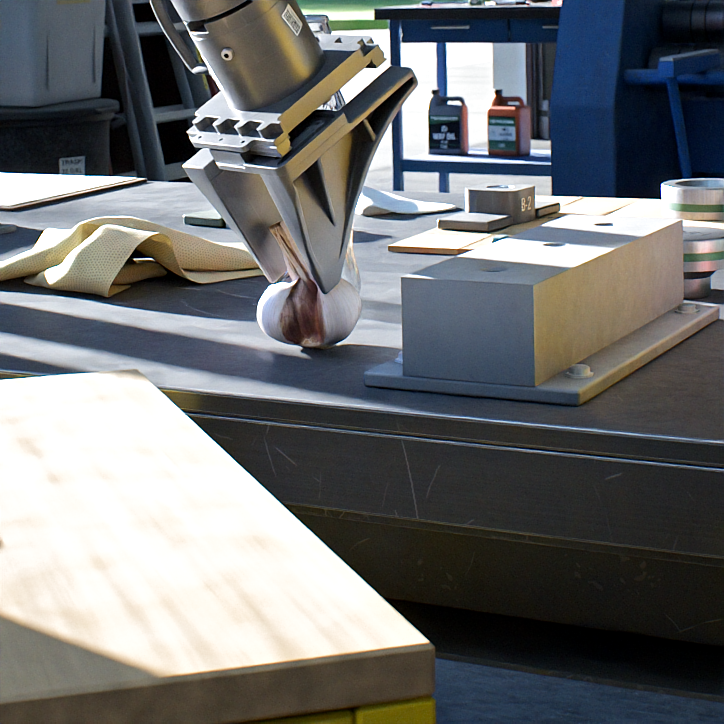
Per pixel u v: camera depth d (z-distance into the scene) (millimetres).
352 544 1046
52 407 840
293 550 625
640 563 964
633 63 4930
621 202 1560
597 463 836
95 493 700
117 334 1083
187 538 642
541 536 853
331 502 903
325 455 903
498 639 997
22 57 5775
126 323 1116
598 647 980
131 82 6432
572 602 984
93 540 642
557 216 1488
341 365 984
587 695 2833
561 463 844
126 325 1110
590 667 952
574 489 842
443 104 8356
